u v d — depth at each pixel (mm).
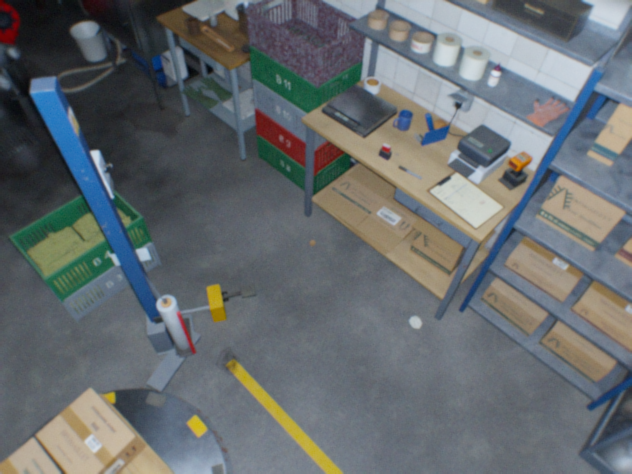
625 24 1819
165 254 3182
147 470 2199
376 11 2499
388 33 2442
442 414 2613
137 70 4390
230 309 2953
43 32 4711
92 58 4416
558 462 2485
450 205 2349
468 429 2569
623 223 2296
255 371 2722
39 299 2951
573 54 1796
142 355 2757
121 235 1992
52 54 4495
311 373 2726
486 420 2601
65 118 1504
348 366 2758
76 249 2737
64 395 2606
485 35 2298
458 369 2770
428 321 2949
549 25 1847
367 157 2539
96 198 1797
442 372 2756
